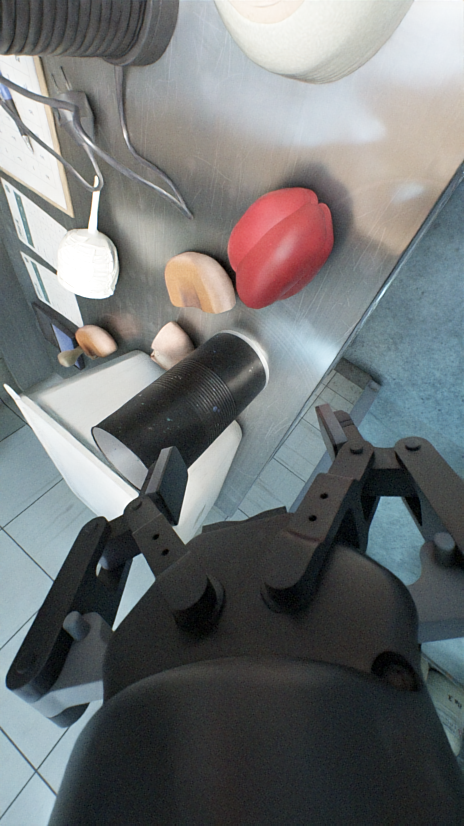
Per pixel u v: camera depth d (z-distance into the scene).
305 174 0.255
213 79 0.253
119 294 0.513
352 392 1.253
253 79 0.238
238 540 0.104
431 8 0.172
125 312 0.535
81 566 0.114
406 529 1.797
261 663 0.051
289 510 0.946
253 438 0.537
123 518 0.138
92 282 0.423
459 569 0.082
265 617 0.081
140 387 0.518
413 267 1.006
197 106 0.272
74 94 0.309
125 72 0.290
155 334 0.522
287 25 0.159
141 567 0.771
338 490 0.101
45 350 0.891
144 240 0.406
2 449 0.851
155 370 0.550
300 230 0.227
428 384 1.209
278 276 0.246
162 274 0.424
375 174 0.229
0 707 0.597
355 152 0.228
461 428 1.238
